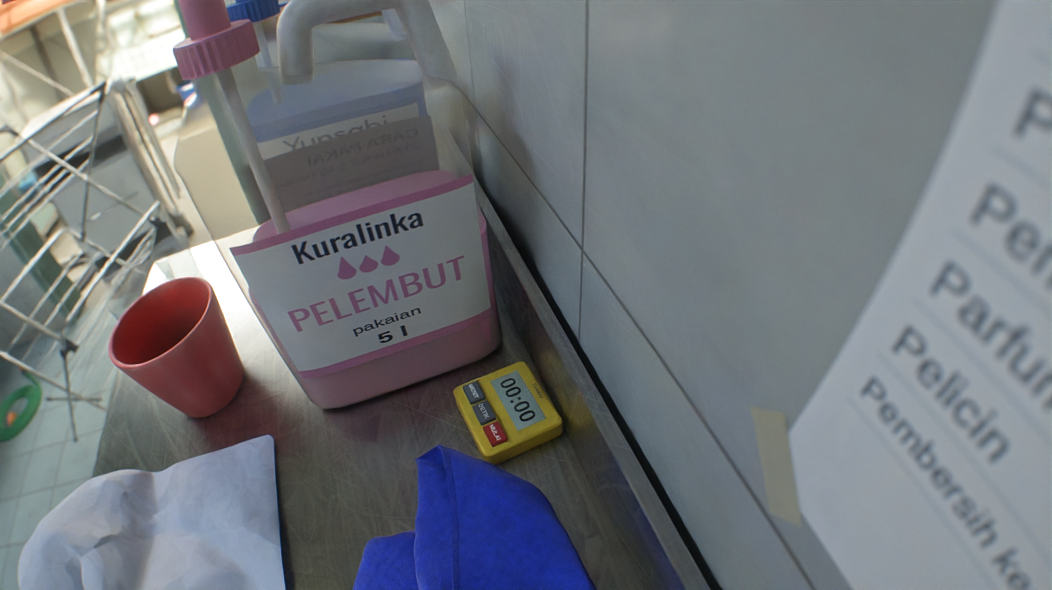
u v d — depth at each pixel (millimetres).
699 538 234
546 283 387
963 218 72
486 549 284
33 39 2782
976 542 79
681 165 165
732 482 189
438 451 352
